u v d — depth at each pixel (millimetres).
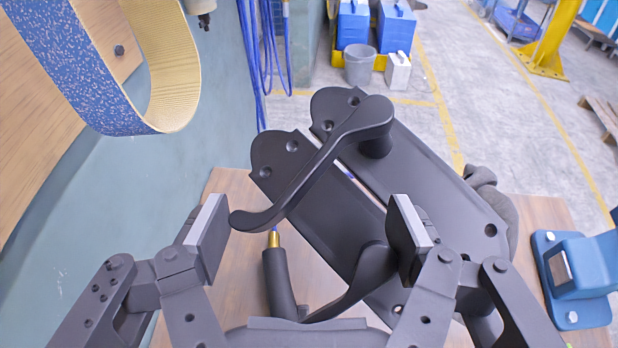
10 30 117
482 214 146
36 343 159
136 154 296
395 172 164
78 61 114
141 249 315
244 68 630
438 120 1820
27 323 154
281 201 123
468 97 1993
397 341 54
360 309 345
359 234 160
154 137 329
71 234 207
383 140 147
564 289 292
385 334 63
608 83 2287
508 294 67
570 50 2766
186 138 410
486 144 1669
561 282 296
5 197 130
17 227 153
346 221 163
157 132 164
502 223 141
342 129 125
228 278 378
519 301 64
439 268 79
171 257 82
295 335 63
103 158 244
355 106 181
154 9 170
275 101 1986
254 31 497
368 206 162
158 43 192
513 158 1587
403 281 101
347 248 159
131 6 168
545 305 318
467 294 79
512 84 2137
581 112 1910
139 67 280
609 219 1245
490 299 76
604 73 2439
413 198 158
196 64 201
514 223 354
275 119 1861
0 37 112
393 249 116
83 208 221
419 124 1796
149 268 86
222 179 489
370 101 125
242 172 498
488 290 73
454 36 2724
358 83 2048
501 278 73
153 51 198
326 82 2120
